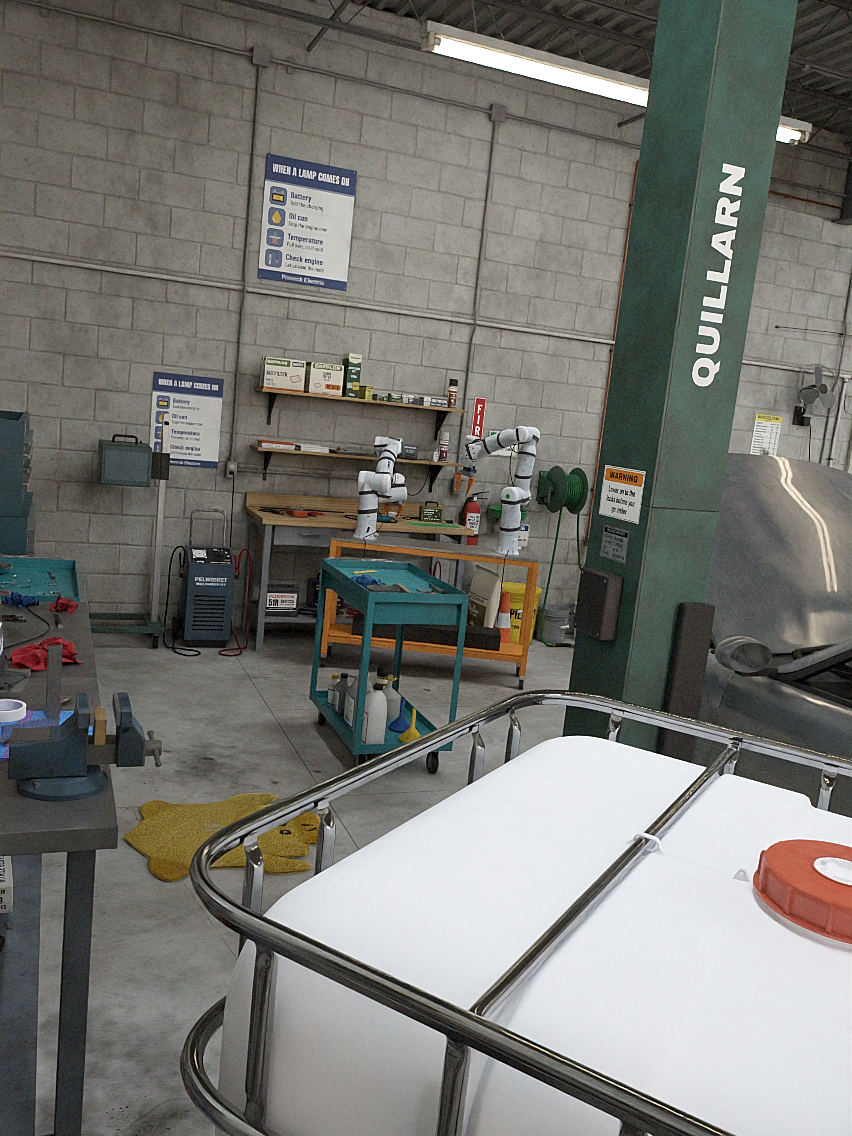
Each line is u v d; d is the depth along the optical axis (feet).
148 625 20.073
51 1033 8.084
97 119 19.342
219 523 21.758
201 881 3.207
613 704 5.885
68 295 19.756
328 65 20.744
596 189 23.546
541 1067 2.502
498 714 5.576
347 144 21.201
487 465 23.885
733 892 3.779
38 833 5.559
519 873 3.748
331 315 21.783
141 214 19.963
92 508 20.710
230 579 20.454
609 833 4.220
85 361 20.107
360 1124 3.003
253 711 16.784
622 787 4.771
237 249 20.791
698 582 8.484
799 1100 2.685
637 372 8.401
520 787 4.633
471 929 3.301
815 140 25.554
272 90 20.431
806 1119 2.627
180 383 20.866
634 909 3.560
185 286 20.543
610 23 20.381
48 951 9.221
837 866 3.775
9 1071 6.584
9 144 18.871
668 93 8.131
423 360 22.773
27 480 14.991
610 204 23.756
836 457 27.841
